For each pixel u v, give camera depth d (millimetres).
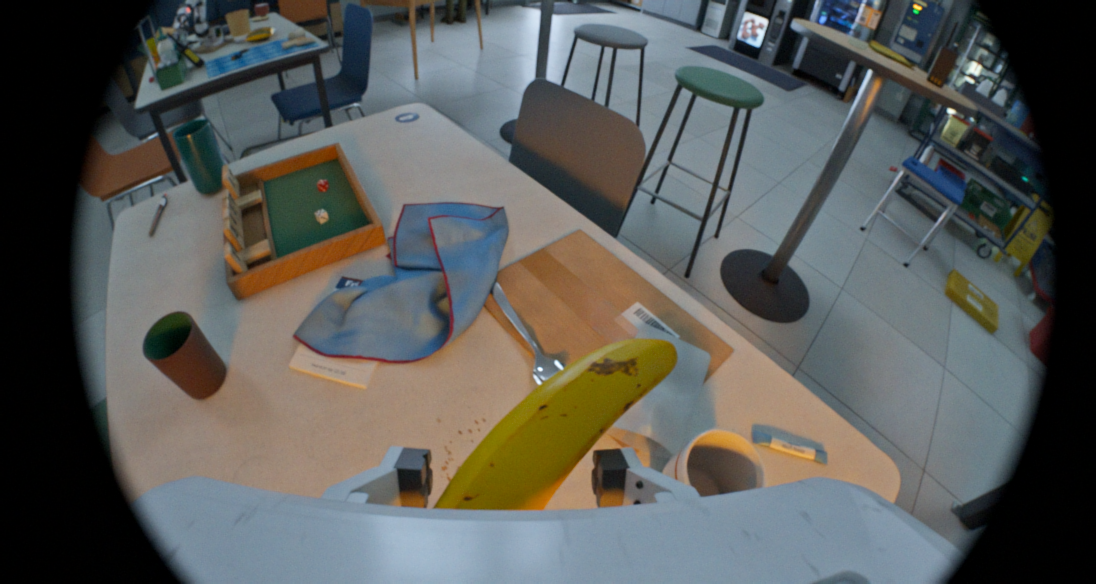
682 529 83
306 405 390
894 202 2578
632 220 1929
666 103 3136
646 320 531
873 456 412
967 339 1621
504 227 622
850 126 1154
